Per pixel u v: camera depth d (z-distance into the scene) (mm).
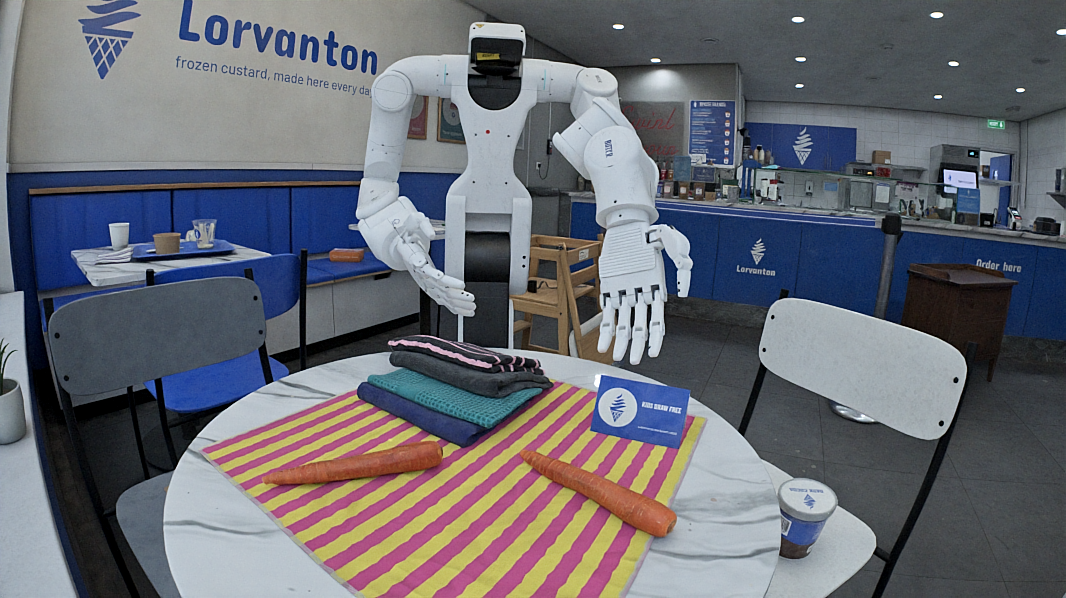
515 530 318
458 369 529
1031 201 4499
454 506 344
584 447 446
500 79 1030
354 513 319
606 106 603
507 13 4129
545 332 3037
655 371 2415
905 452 1396
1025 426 1326
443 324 3096
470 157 1038
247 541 261
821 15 3241
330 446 411
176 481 304
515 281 1091
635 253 532
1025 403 1522
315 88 2712
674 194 5068
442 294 608
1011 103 4097
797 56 4491
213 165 2178
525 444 450
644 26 4251
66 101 1435
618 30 4453
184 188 2001
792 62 4750
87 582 560
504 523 326
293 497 324
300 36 2548
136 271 1001
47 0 1238
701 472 396
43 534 312
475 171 1043
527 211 1065
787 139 6752
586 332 1873
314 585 236
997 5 2077
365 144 3136
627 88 5925
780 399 2010
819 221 1895
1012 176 5001
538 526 324
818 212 2853
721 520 323
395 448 383
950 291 1806
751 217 2064
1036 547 677
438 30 3622
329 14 2702
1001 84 3571
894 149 6087
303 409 476
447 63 983
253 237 2374
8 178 1195
